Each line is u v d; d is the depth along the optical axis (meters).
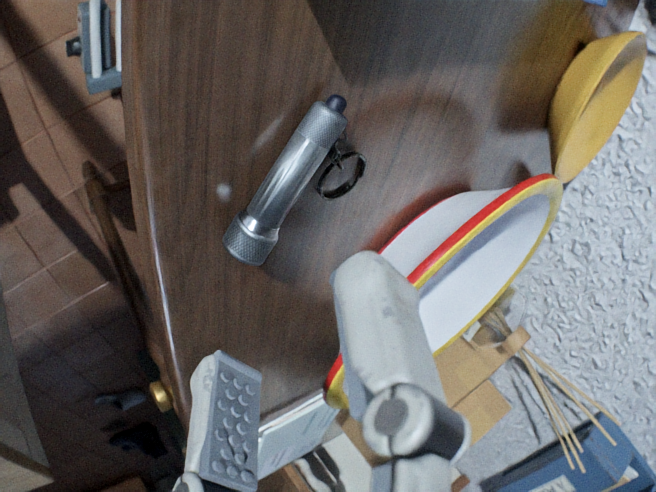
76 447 1.864
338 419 0.581
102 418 1.824
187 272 0.174
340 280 0.090
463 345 0.516
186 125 0.126
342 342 0.081
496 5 0.168
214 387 0.102
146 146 0.124
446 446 0.061
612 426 0.428
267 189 0.155
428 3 0.146
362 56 0.148
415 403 0.060
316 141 0.147
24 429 0.335
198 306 0.195
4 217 0.883
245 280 0.204
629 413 0.414
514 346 0.425
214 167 0.145
